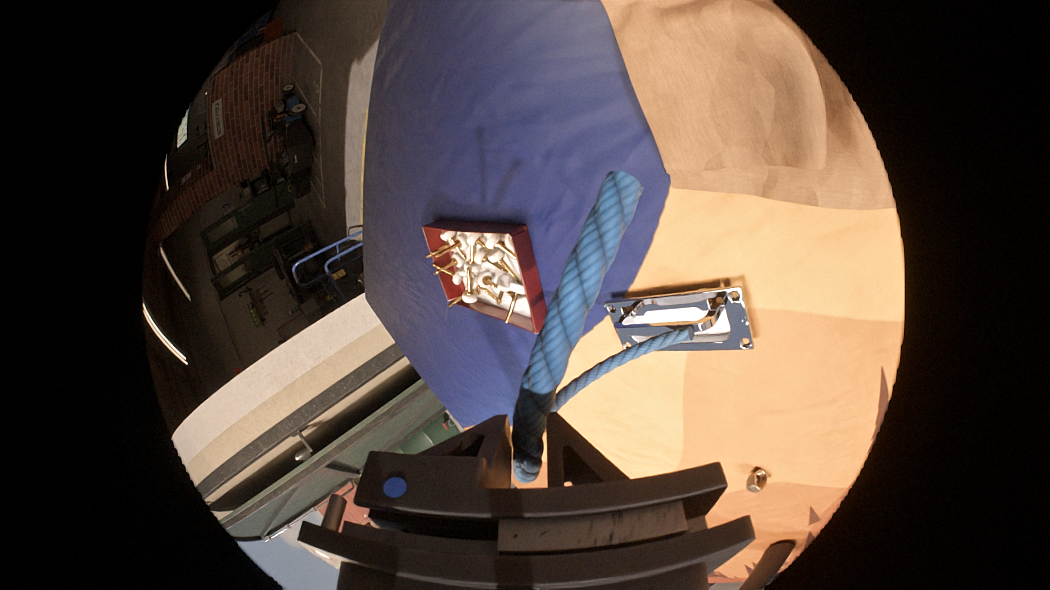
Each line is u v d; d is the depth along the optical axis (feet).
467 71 1.124
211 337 12.639
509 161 1.230
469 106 1.216
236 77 6.918
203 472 2.283
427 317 2.591
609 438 1.677
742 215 0.749
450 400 3.333
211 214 15.083
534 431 0.354
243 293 14.220
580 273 0.304
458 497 0.223
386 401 6.514
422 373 3.569
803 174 0.568
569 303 0.307
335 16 5.547
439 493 0.226
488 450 0.307
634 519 0.199
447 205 1.656
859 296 0.555
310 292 15.531
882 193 0.370
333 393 3.738
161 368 6.259
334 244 7.862
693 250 0.904
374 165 2.029
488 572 0.169
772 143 0.565
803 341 0.745
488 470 0.259
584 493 0.218
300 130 9.127
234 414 3.022
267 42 6.949
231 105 7.863
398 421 5.566
